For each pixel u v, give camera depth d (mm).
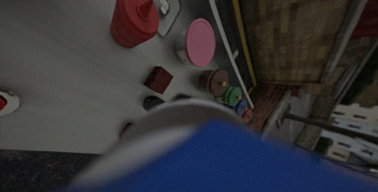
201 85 464
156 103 334
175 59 386
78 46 252
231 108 614
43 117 255
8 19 211
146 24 166
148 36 182
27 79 233
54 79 248
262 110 2460
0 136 238
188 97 50
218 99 567
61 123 271
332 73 2070
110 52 281
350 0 1272
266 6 1553
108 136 330
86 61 263
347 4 1297
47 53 236
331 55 1670
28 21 220
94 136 311
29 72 232
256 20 1724
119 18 171
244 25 1857
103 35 268
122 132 339
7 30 213
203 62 364
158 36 334
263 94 2624
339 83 1942
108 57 281
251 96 2763
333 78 2029
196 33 318
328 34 1527
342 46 1640
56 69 245
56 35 236
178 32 368
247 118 697
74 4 239
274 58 2080
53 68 243
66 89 259
